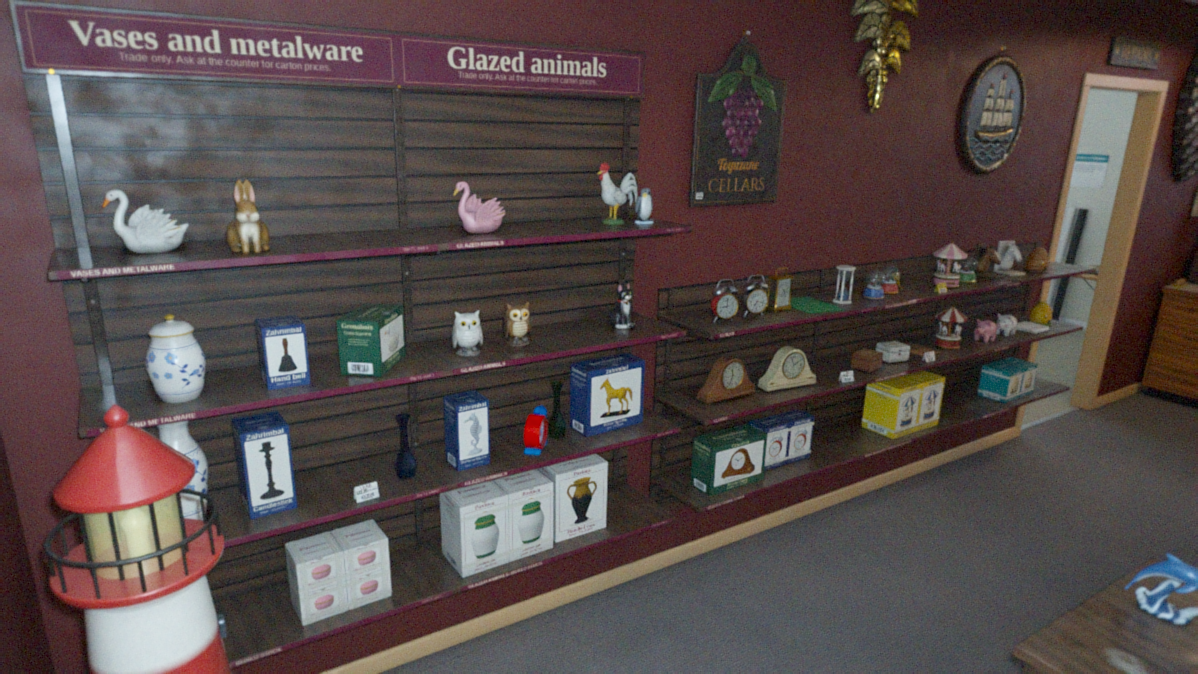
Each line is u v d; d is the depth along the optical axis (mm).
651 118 2596
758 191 2921
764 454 2976
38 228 1751
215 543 1196
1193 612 1643
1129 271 4927
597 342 2357
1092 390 5073
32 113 1689
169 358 1745
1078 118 4073
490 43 2190
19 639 1628
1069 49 3883
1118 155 6736
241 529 1913
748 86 2760
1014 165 3882
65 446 1894
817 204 3157
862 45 3061
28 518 1890
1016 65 3612
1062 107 3988
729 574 3157
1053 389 4140
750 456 2935
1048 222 4212
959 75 3449
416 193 2206
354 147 2084
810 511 3665
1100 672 1504
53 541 1933
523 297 2491
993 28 3497
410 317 2290
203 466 1884
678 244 2804
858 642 2759
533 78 2290
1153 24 4281
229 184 1934
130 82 1772
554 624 2820
